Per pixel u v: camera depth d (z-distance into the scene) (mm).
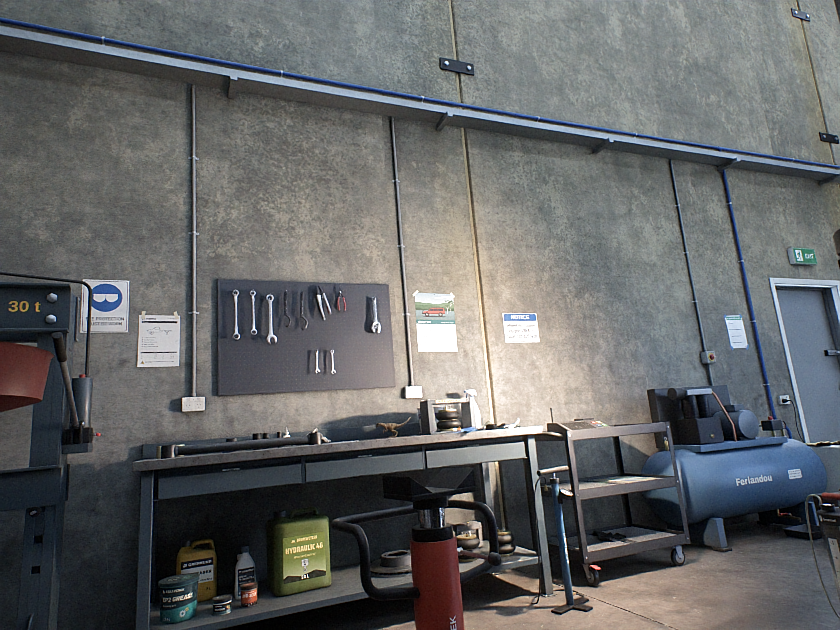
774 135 5896
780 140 5917
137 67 3374
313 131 3845
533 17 4908
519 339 4126
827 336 5732
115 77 3410
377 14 4267
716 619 2551
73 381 2596
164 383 3146
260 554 3147
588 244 4593
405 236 3946
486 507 1338
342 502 3381
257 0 3896
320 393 3471
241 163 3596
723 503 3800
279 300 3478
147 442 3052
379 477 3501
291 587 2730
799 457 4190
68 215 3146
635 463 4293
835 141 6282
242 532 3136
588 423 3598
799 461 4162
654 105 5277
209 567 2798
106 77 3390
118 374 3069
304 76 3874
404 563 2983
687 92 5504
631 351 4521
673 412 4262
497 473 3841
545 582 3050
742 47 6010
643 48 5390
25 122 3167
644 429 3508
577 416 4181
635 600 2873
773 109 5987
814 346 5621
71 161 3213
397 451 2914
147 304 3201
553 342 4243
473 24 4621
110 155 3301
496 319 4090
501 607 2914
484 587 3289
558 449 4054
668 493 3812
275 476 2636
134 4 3554
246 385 3293
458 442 3035
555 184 4595
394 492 1213
